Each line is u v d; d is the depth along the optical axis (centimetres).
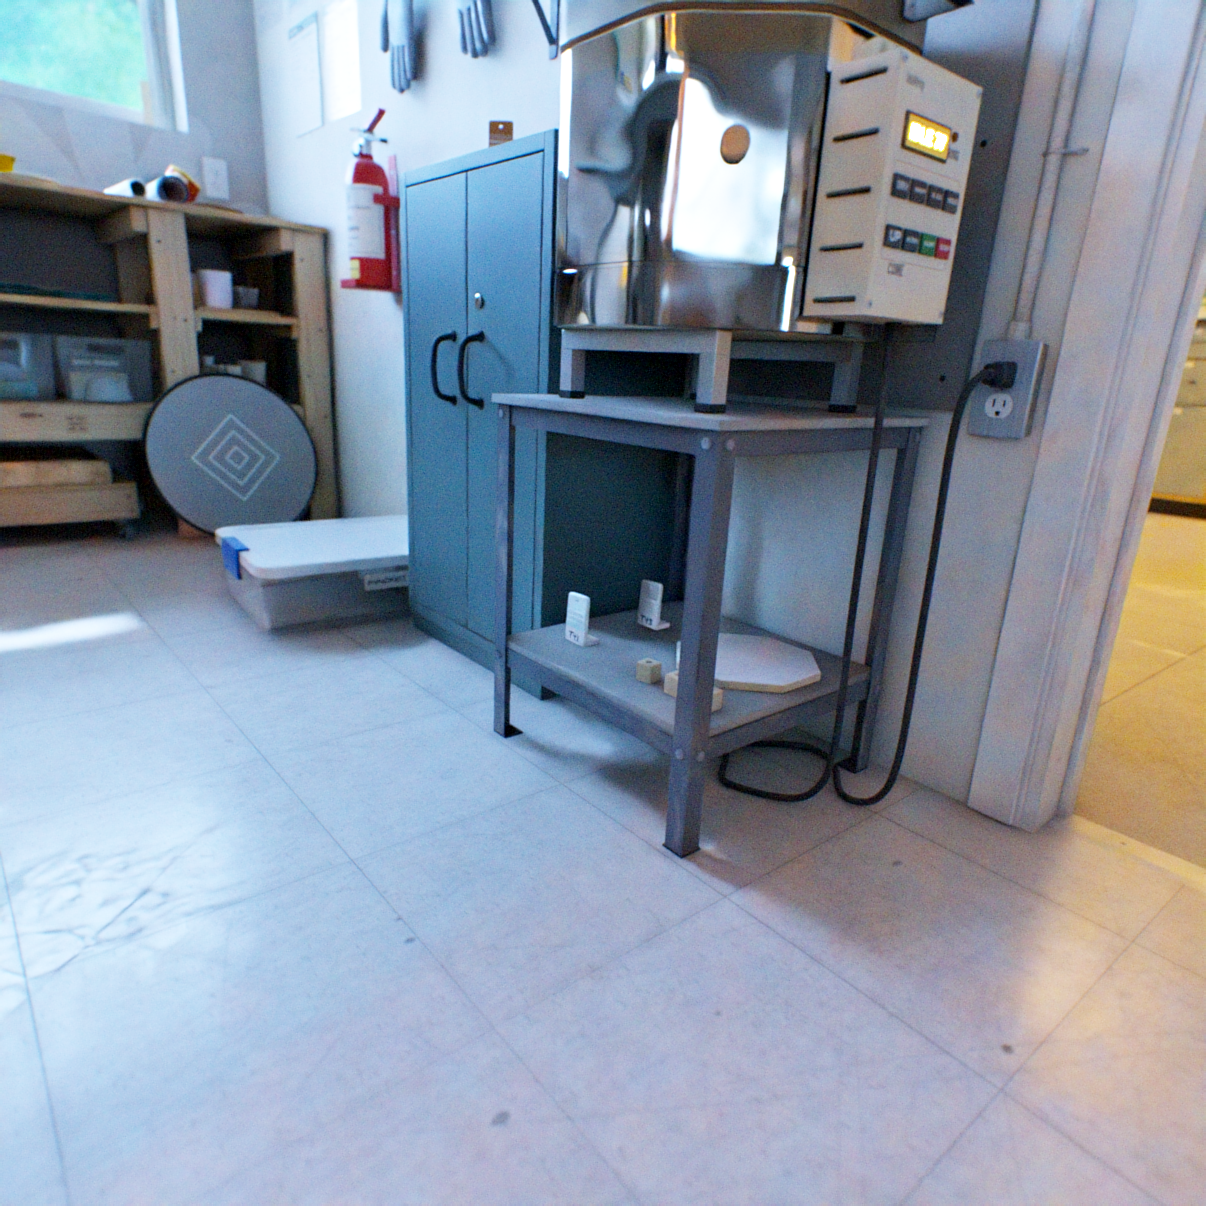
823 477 123.3
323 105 235.4
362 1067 67.0
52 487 220.6
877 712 122.0
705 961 80.6
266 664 149.5
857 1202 58.5
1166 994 80.2
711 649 90.6
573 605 120.8
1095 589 99.0
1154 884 97.5
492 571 144.1
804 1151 61.9
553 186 116.1
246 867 91.5
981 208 99.2
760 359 127.5
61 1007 71.8
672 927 85.2
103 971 75.9
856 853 100.1
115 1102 63.3
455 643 160.5
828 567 124.9
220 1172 58.4
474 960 79.2
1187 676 168.6
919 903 91.3
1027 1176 61.2
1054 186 92.7
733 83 81.3
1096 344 91.9
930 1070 69.7
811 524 126.2
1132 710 149.3
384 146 211.9
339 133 230.4
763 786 114.8
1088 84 90.4
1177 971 83.4
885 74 76.7
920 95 78.6
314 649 158.1
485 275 132.3
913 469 108.7
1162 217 86.9
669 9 80.9
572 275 96.0
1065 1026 75.4
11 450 238.2
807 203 84.2
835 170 81.9
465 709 134.7
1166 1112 67.3
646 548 146.3
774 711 103.0
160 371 266.0
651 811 106.9
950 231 87.7
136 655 150.8
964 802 113.5
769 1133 63.2
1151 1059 72.4
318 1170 58.7
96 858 92.0
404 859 94.2
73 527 247.3
